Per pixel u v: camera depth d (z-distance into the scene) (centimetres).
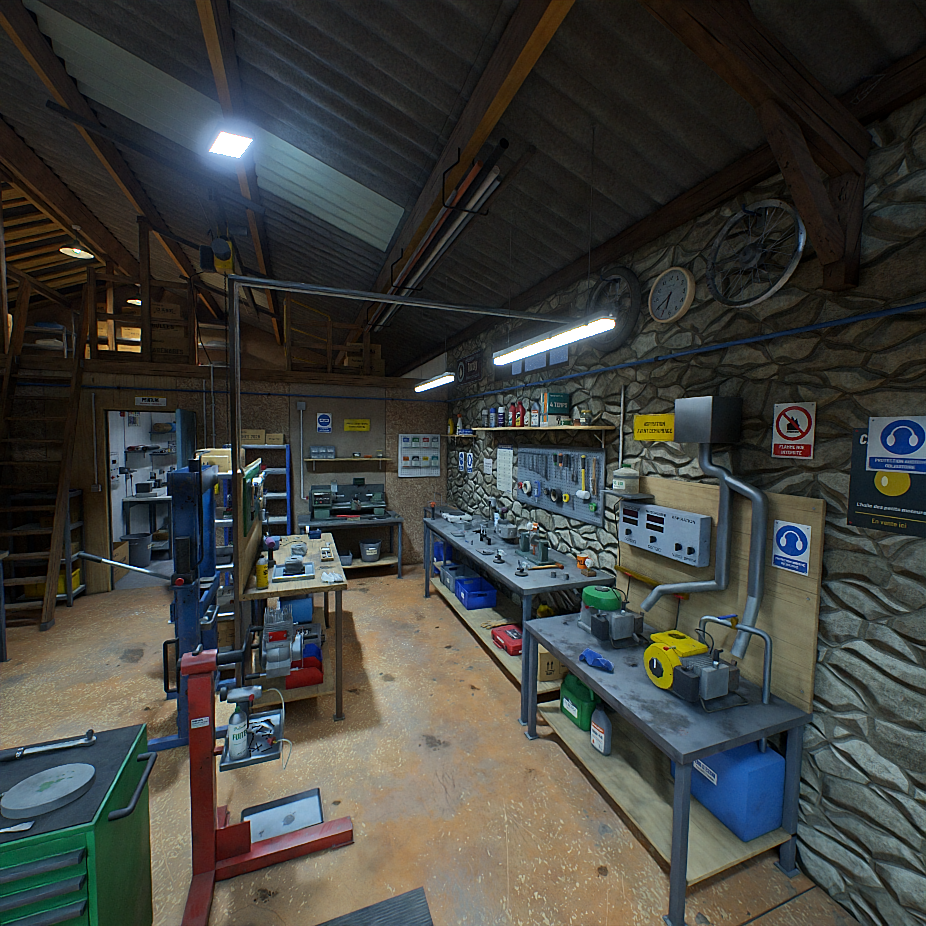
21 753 133.0
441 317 549.1
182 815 212.8
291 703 301.6
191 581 246.8
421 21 195.7
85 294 486.5
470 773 241.7
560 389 360.7
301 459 563.8
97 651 368.0
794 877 187.1
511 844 200.2
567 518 352.8
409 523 622.6
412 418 614.6
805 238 182.5
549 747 262.8
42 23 280.2
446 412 631.7
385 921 167.5
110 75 307.8
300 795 222.4
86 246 706.2
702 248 233.2
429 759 251.7
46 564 450.3
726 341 220.6
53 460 476.8
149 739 264.6
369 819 212.1
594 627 239.4
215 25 214.4
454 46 201.8
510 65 181.3
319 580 285.5
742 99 186.3
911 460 154.2
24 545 472.6
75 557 469.2
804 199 159.5
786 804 189.0
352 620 435.8
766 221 201.3
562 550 359.9
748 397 210.1
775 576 195.5
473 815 215.2
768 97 147.2
